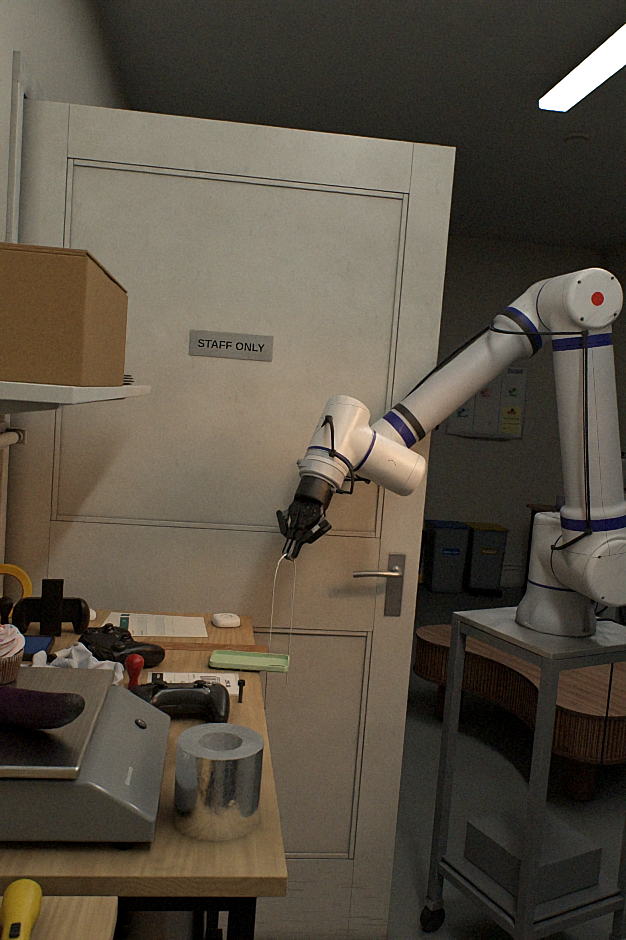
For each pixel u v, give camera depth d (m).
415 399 1.916
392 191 1.985
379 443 1.749
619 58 2.774
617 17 2.636
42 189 1.895
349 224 1.990
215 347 1.981
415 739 3.491
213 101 3.700
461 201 5.191
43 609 1.659
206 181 1.943
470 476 6.471
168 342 1.969
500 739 3.558
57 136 1.887
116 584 2.003
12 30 1.773
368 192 1.981
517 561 6.584
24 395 0.846
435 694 4.045
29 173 1.888
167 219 1.941
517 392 6.435
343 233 1.990
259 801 1.009
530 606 2.081
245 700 1.407
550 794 3.083
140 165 1.919
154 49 3.168
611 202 4.940
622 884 2.112
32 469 1.954
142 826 0.925
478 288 6.332
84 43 2.602
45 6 2.056
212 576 2.027
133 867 0.902
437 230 2.006
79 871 0.888
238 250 1.966
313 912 2.144
